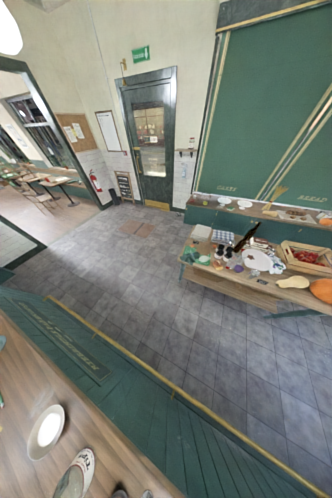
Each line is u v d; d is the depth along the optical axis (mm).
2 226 1781
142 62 1512
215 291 1655
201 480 472
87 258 2160
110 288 1745
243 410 973
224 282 1550
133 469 387
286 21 1012
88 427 444
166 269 1933
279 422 928
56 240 2541
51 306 1423
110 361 954
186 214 2517
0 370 559
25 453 413
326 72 1096
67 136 2107
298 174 1664
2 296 1021
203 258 1051
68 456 406
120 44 1479
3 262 1914
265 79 1245
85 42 1588
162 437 560
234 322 1394
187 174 2313
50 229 2828
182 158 2140
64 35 1620
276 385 1056
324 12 936
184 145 1982
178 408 842
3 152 4836
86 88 1962
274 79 1225
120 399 641
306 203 1866
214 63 1293
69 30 1568
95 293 1702
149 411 670
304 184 1715
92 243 2432
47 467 395
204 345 1263
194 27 1204
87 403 489
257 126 1500
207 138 1785
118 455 404
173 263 2010
